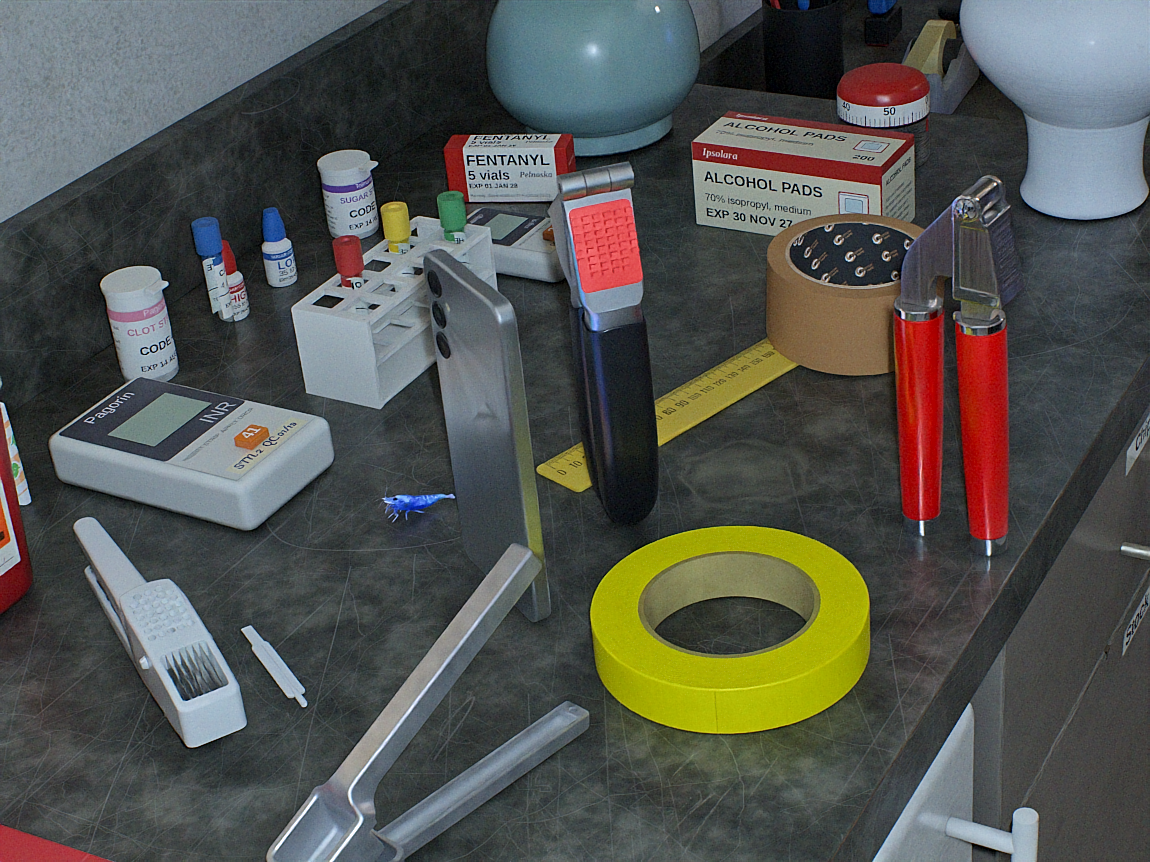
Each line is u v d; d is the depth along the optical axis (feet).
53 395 3.827
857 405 3.521
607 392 3.064
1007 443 3.000
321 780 2.768
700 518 3.254
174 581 3.232
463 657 2.567
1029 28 3.803
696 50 4.561
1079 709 3.696
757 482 3.332
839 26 6.115
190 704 2.740
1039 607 3.290
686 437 3.479
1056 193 4.082
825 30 6.073
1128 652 3.988
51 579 3.269
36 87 3.768
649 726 2.806
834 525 3.201
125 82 3.977
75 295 3.874
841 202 4.024
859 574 2.939
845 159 3.986
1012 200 4.197
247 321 4.027
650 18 4.424
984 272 2.833
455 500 3.369
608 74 4.407
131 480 3.415
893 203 4.036
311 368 3.704
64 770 2.836
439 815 2.627
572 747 2.781
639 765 2.735
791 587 2.989
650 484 3.167
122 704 2.959
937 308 2.950
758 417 3.516
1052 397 3.484
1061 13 3.776
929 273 2.921
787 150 4.051
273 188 4.352
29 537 3.388
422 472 3.457
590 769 2.737
